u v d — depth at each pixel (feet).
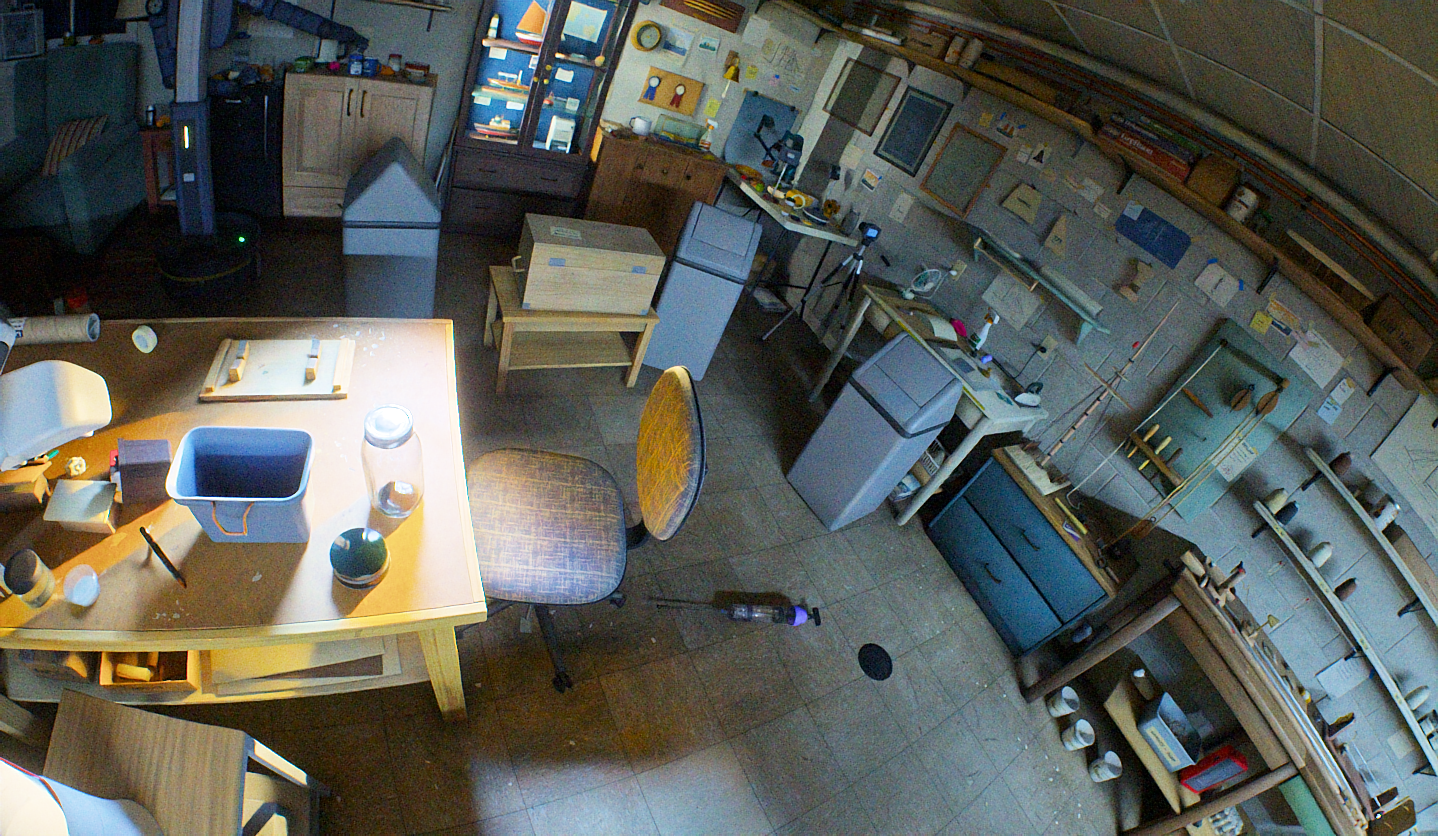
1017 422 7.358
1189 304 5.690
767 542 6.604
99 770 0.883
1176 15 3.544
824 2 9.513
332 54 6.012
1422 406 3.052
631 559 5.579
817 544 6.929
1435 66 1.128
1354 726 3.257
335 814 2.478
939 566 7.558
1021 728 5.640
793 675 5.226
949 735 5.248
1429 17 0.911
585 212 10.064
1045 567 6.260
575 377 7.505
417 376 3.043
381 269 5.330
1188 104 5.049
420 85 6.767
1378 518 3.331
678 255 7.220
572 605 3.456
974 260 8.621
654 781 3.833
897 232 10.025
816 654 5.548
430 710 3.477
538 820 3.199
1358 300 3.471
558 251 5.750
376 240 5.057
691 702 4.565
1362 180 3.107
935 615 6.719
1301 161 4.070
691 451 3.105
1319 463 3.974
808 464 7.293
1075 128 6.380
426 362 3.169
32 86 2.338
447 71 7.815
